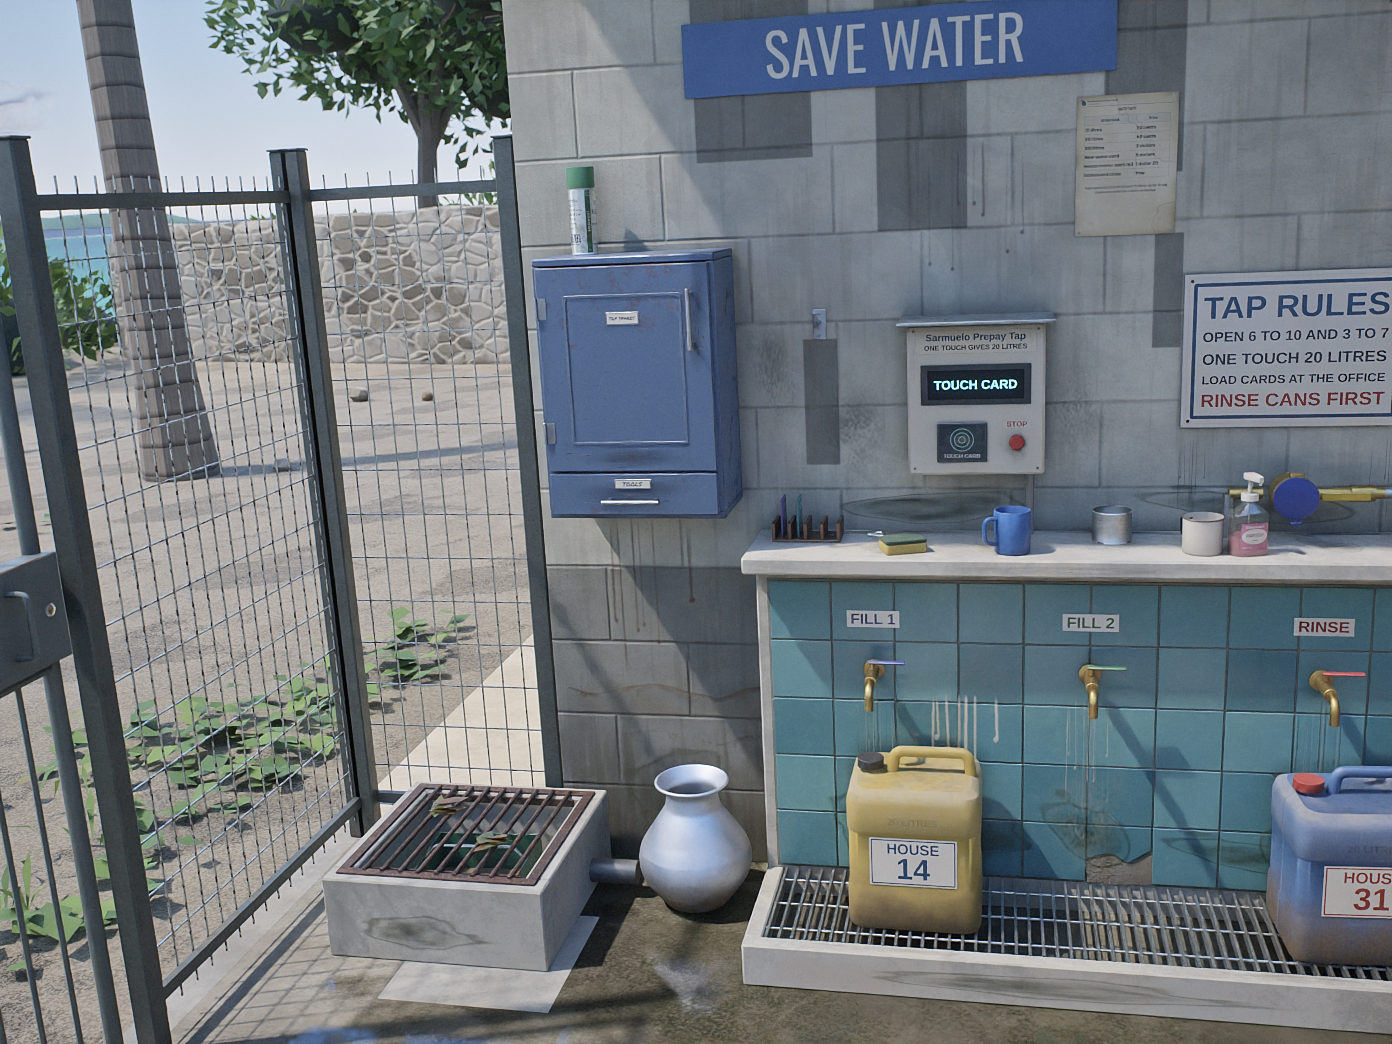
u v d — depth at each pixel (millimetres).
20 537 2474
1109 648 2988
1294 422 2981
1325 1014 2715
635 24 3084
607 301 3004
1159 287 2981
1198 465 3054
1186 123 2891
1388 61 2783
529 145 3202
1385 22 2767
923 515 3212
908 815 2905
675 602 3401
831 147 3057
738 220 3140
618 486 3102
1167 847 3069
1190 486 3069
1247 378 2980
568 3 3104
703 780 3347
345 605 3608
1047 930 3081
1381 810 2716
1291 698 2930
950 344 2978
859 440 3204
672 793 3215
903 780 2962
